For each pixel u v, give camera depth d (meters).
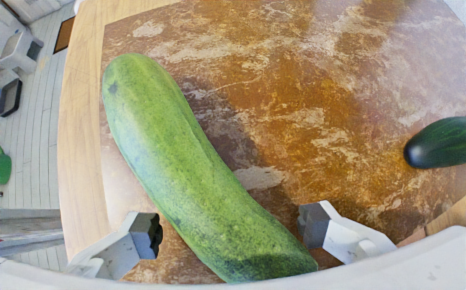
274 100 0.138
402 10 0.178
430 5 0.189
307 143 0.129
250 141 0.129
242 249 0.074
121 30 0.160
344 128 0.132
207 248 0.075
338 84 0.142
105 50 0.153
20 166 0.981
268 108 0.136
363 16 0.169
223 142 0.129
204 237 0.076
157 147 0.082
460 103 0.141
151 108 0.086
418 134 0.112
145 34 0.157
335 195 0.118
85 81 0.145
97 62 0.150
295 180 0.122
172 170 0.082
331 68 0.147
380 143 0.129
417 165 0.107
